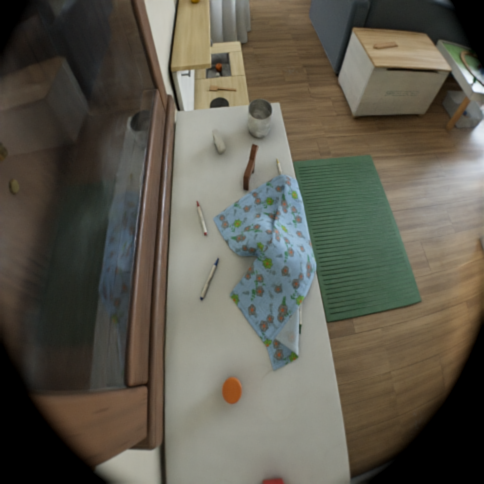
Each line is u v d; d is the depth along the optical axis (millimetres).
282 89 2038
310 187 1590
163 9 740
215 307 544
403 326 1200
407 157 1710
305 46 2335
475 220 1467
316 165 1670
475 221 1463
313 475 395
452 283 1286
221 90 1251
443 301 1244
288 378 478
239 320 531
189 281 571
